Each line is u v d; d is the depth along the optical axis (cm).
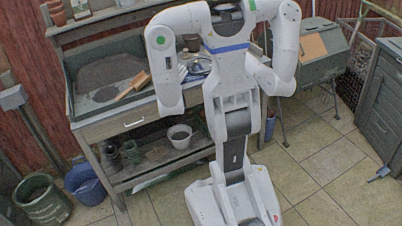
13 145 175.1
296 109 262.0
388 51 170.0
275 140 231.1
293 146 223.1
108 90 148.3
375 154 205.2
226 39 85.6
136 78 151.8
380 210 163.5
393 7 245.7
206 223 134.9
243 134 106.3
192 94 152.6
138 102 141.3
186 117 218.6
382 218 158.1
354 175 191.6
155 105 144.5
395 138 177.9
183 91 148.7
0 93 142.0
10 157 178.5
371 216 161.2
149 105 142.8
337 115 243.9
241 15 85.0
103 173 155.2
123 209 182.9
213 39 84.3
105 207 187.2
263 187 150.2
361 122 225.8
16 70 149.7
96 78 156.7
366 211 165.1
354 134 226.8
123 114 138.3
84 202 181.6
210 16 83.0
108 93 147.2
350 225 159.1
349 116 246.9
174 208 184.5
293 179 196.2
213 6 82.3
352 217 163.6
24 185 163.9
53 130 188.4
